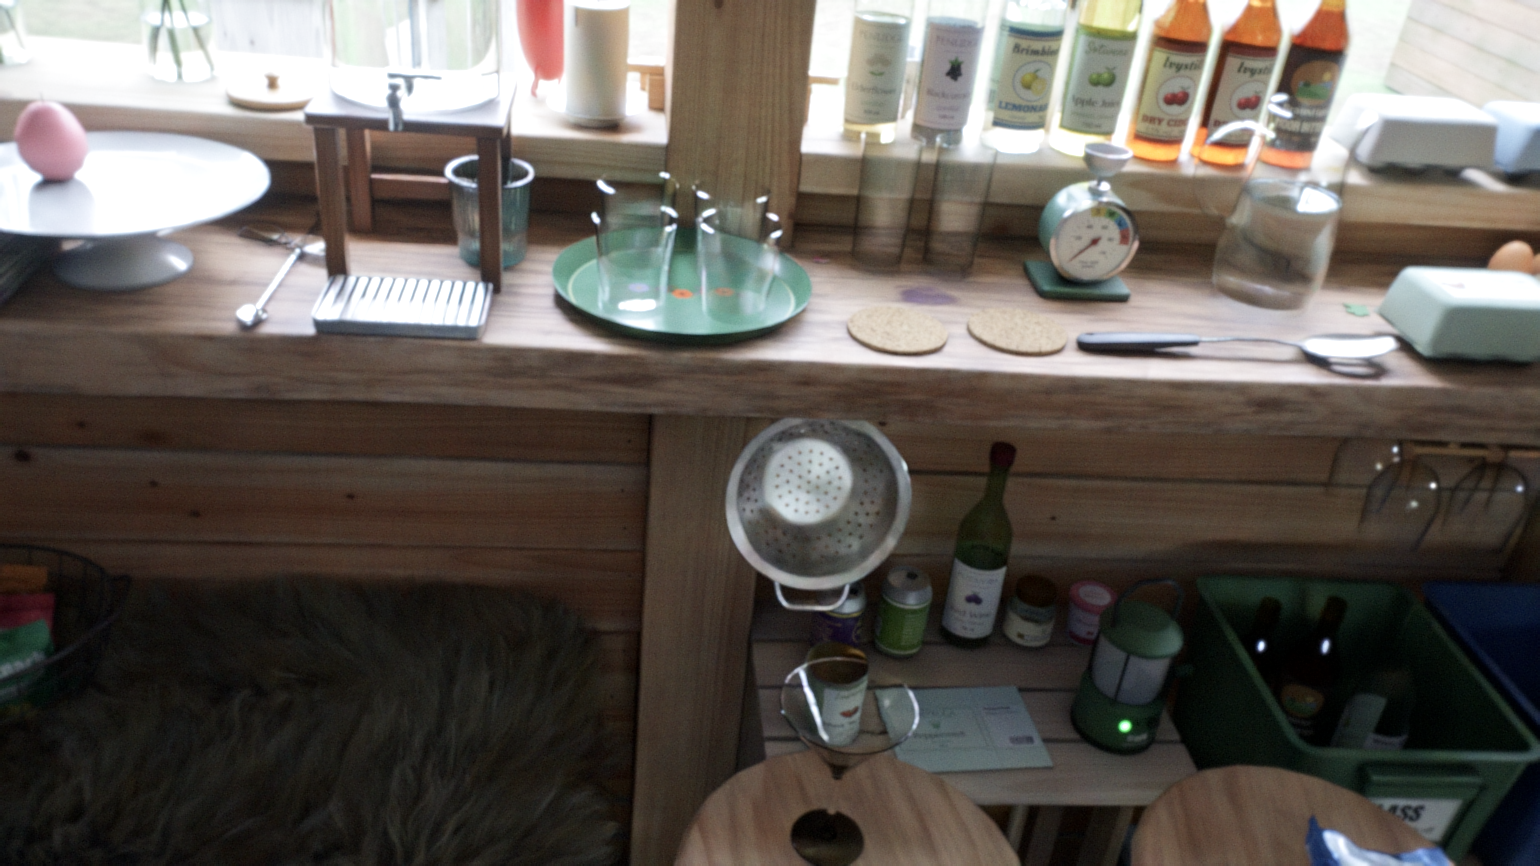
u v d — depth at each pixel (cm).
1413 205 147.7
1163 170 143.6
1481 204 148.4
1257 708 151.9
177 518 163.1
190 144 129.1
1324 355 127.4
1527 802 152.8
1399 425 129.0
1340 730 164.2
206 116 130.3
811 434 141.1
